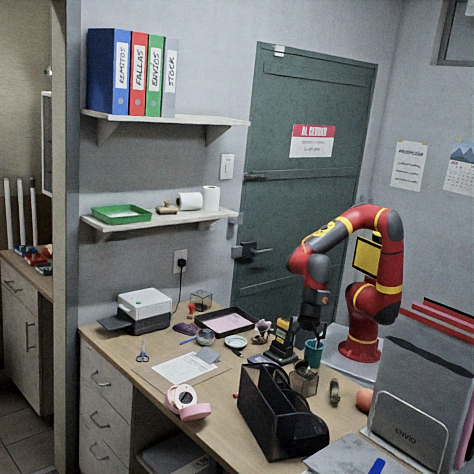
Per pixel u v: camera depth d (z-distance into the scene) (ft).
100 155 6.722
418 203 10.420
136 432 6.465
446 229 10.048
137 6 6.479
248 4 7.617
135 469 6.641
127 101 6.006
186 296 8.463
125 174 7.051
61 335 7.239
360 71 9.838
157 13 6.688
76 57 6.120
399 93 10.429
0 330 10.314
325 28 8.847
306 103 9.085
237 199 8.609
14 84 9.178
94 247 7.053
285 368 6.715
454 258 10.000
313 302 5.963
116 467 6.846
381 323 7.140
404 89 10.337
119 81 5.867
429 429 4.983
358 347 7.872
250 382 5.420
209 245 8.481
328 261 6.067
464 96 9.471
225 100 7.842
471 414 4.903
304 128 9.229
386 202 10.966
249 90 8.104
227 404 5.825
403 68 10.296
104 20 6.250
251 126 8.355
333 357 7.863
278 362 6.751
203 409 5.265
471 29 9.522
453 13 9.677
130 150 6.996
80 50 6.130
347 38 9.300
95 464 7.362
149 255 7.718
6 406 9.448
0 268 9.956
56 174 6.674
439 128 9.899
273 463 4.981
